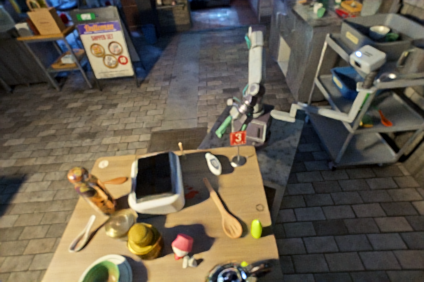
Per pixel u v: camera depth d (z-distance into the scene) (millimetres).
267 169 1193
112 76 2935
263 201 868
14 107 2952
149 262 748
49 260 1511
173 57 3597
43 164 2159
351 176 1756
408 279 1262
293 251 1410
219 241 776
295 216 1571
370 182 1703
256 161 1010
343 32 1535
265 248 746
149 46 4029
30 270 1480
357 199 1615
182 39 4117
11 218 1768
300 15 1950
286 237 1476
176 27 4407
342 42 1566
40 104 2947
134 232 688
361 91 863
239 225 792
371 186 1678
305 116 2306
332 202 1618
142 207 802
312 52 1883
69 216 1729
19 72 3069
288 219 1559
